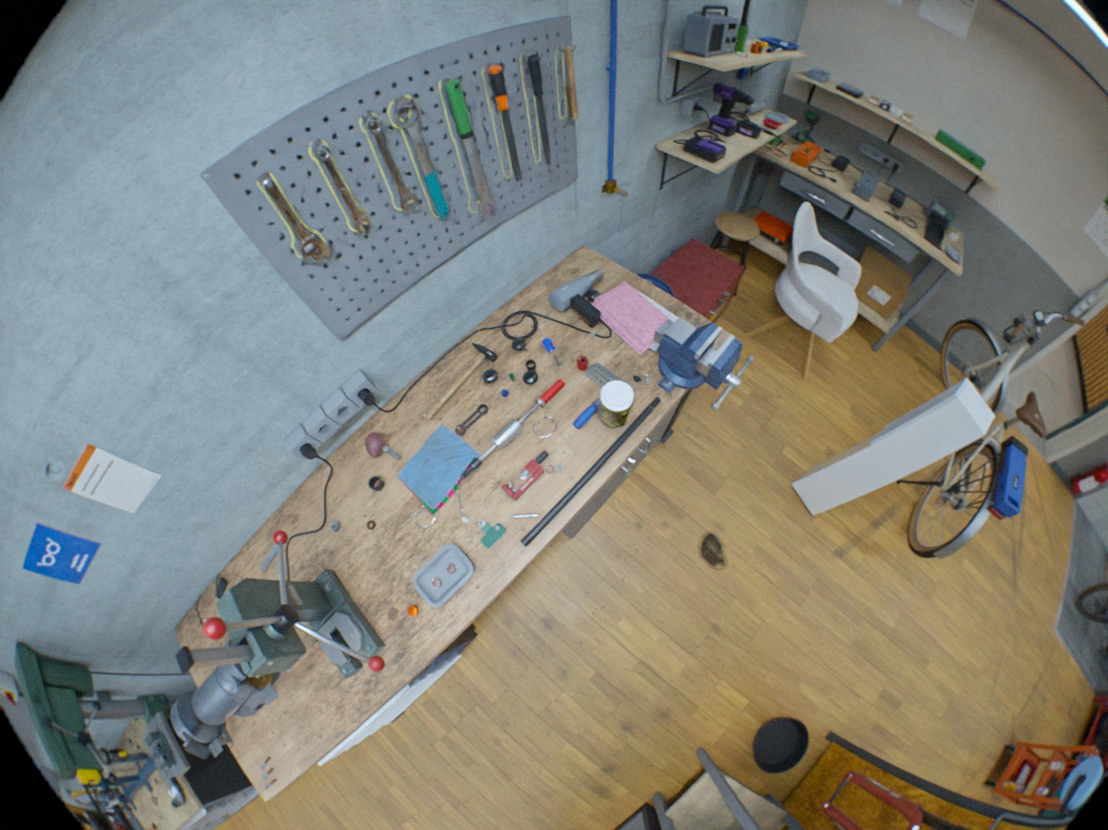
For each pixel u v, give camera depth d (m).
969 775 0.777
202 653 0.344
